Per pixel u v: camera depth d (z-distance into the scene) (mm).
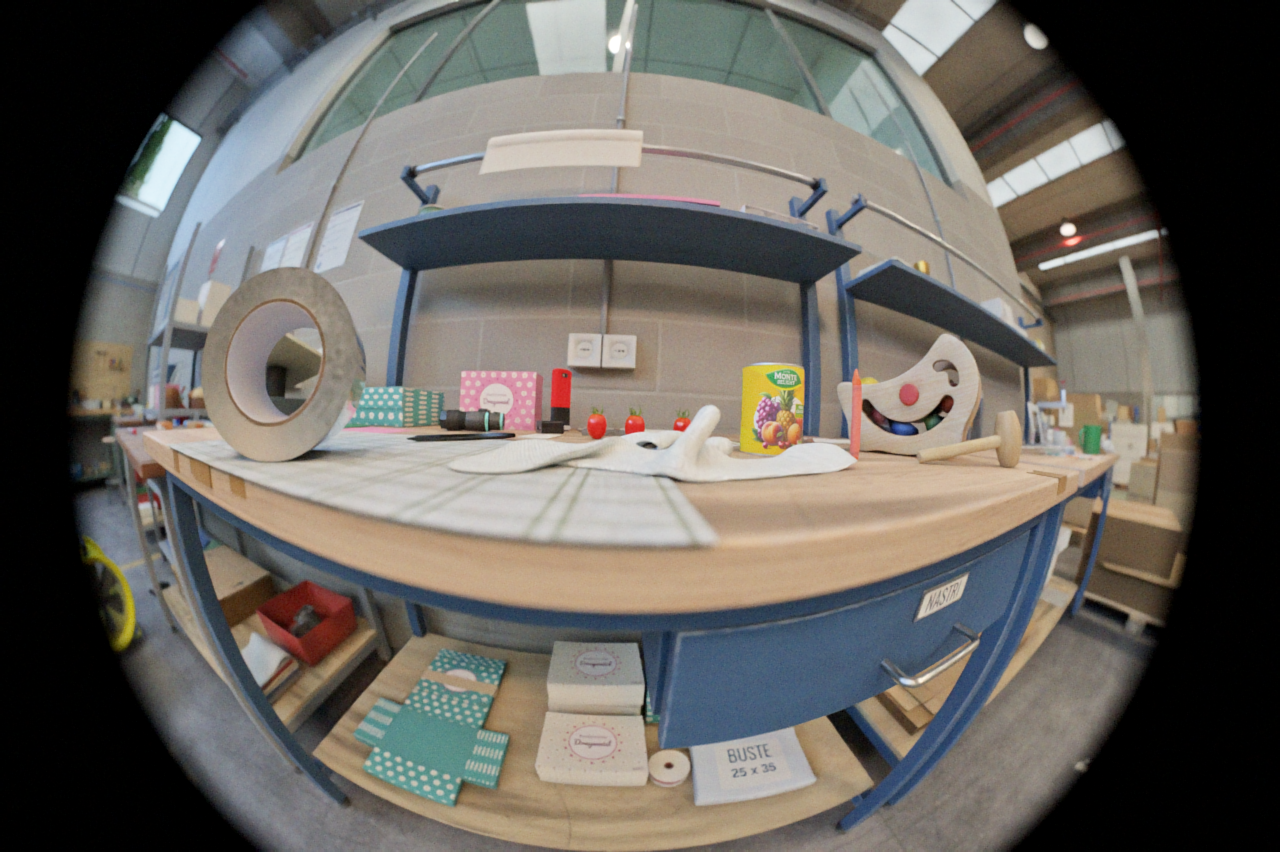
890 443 359
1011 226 2925
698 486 171
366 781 203
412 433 406
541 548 90
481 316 807
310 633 462
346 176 732
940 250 887
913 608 151
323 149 697
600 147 575
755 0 802
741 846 250
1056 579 513
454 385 810
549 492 138
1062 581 466
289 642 409
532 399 630
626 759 408
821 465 228
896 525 98
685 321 838
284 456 119
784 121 828
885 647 151
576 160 573
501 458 198
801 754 392
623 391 837
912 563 99
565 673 588
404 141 746
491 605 130
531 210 544
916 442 322
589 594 91
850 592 140
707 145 819
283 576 780
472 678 631
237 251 674
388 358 727
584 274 819
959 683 202
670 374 842
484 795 296
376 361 791
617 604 92
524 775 376
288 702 262
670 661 149
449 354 806
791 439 323
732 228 592
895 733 362
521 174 792
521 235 643
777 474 196
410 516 86
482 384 615
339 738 269
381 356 791
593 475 184
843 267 788
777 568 94
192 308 402
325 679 415
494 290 806
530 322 816
